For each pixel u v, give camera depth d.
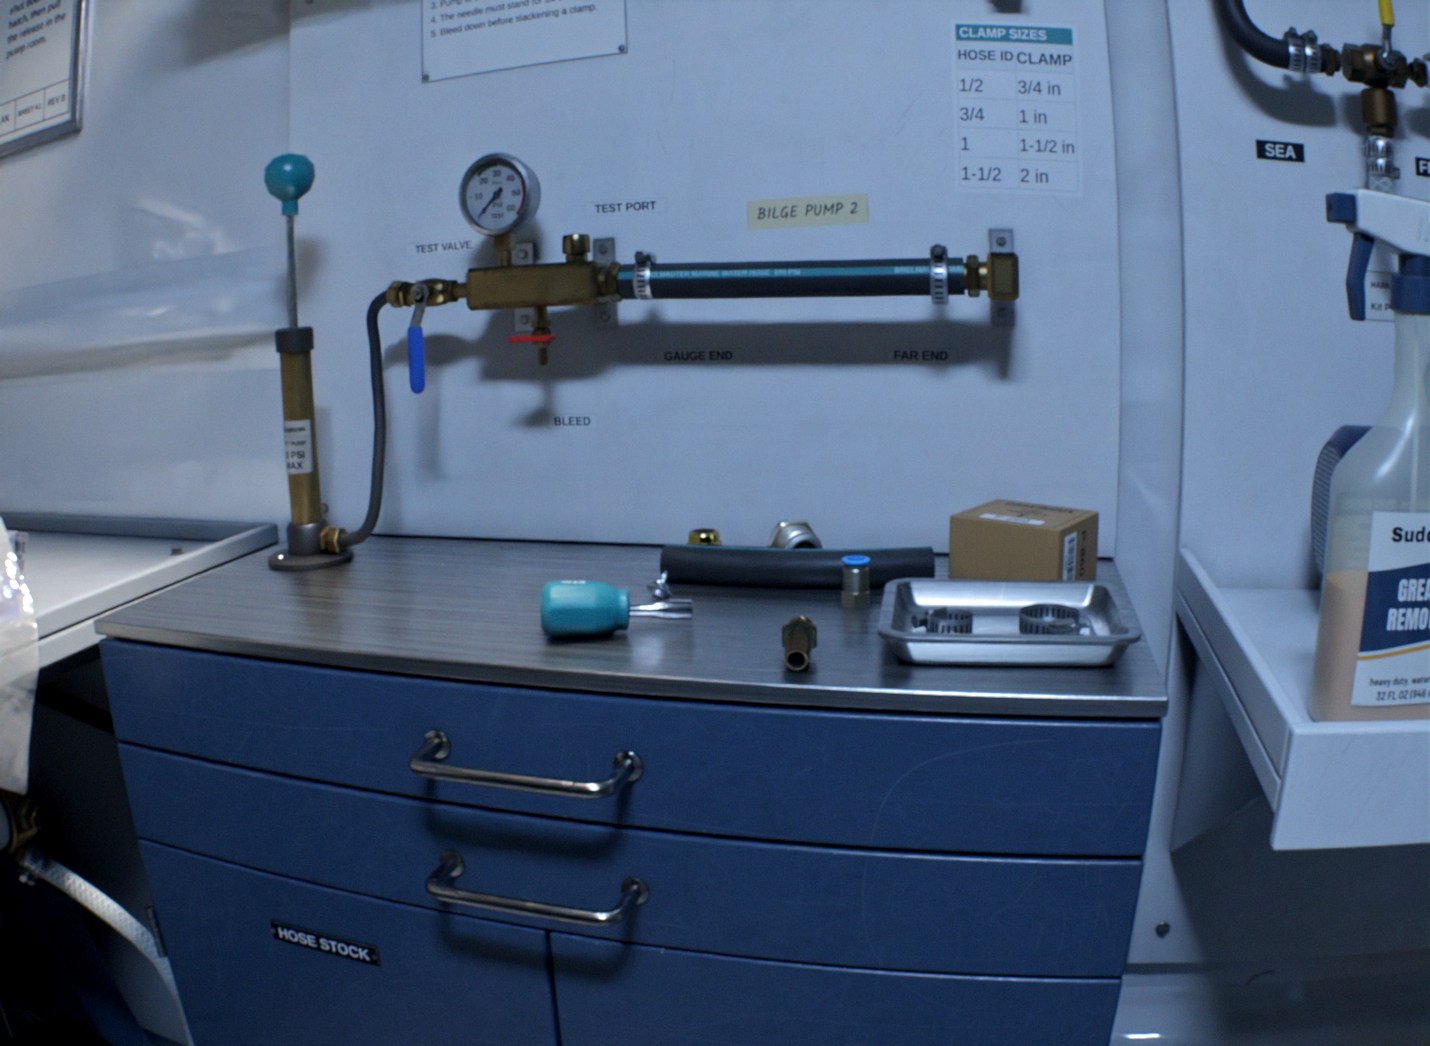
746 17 0.853
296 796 0.737
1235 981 0.906
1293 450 0.795
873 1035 0.648
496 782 0.633
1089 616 0.698
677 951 0.675
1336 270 0.756
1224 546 0.826
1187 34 0.754
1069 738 0.579
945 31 0.812
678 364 0.928
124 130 1.068
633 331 0.933
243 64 1.010
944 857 0.614
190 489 1.123
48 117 1.091
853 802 0.621
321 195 0.991
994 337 0.851
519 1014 0.721
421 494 1.019
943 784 0.604
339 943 0.754
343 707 0.708
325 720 0.715
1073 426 0.847
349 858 0.734
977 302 0.850
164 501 1.137
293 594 0.835
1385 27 0.624
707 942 0.667
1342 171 0.737
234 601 0.817
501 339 0.967
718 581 0.825
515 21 0.906
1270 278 0.775
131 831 1.265
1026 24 0.792
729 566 0.816
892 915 0.628
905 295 0.803
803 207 0.873
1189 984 0.920
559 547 0.971
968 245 0.843
